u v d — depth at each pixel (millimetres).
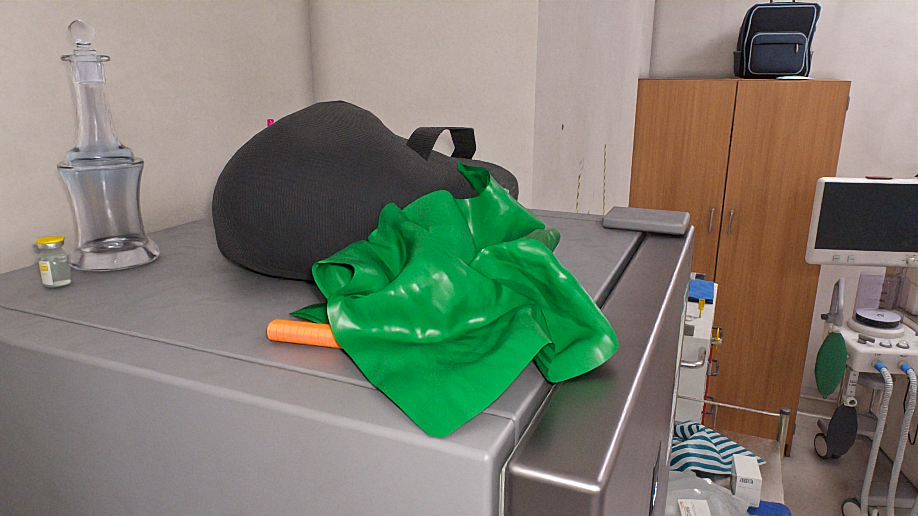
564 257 707
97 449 482
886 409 2352
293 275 586
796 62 2995
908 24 3006
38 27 685
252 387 418
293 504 413
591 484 327
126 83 789
